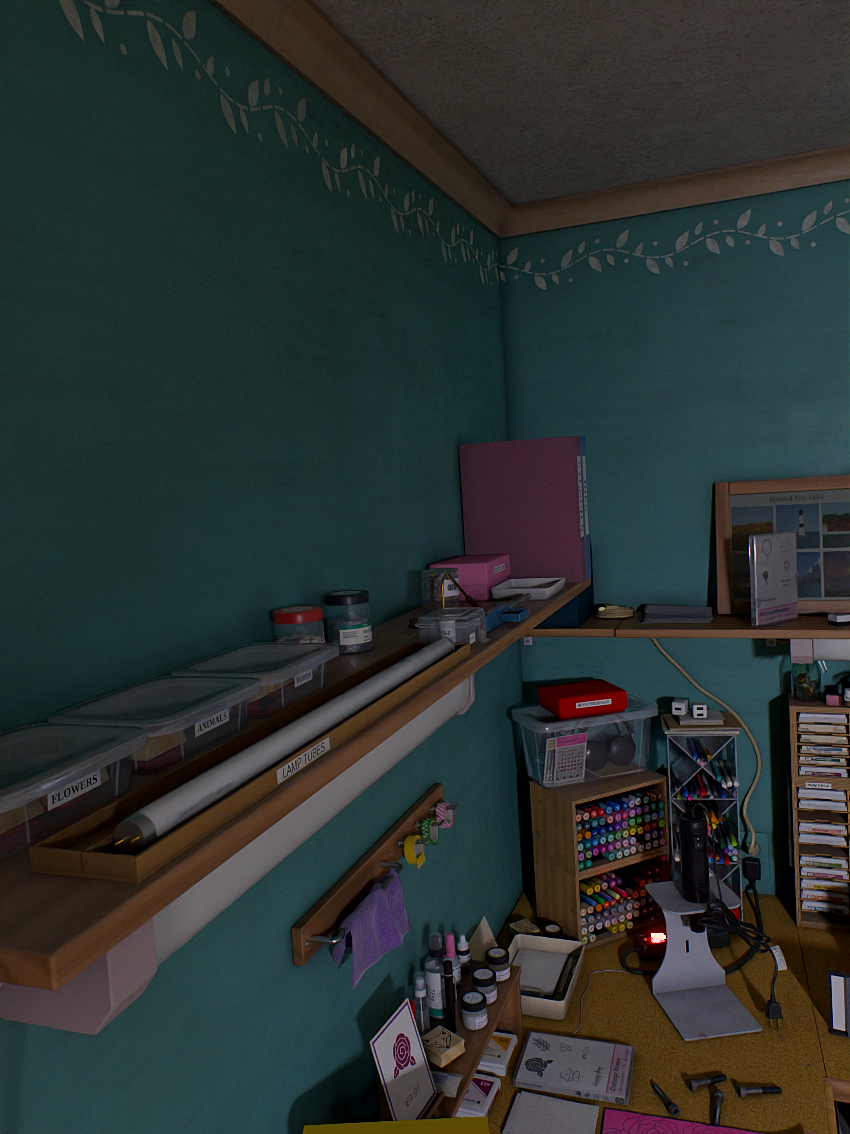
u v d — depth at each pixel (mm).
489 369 2089
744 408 2042
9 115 769
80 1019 524
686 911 1658
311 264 1271
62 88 828
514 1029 1676
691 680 2145
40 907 521
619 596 2189
